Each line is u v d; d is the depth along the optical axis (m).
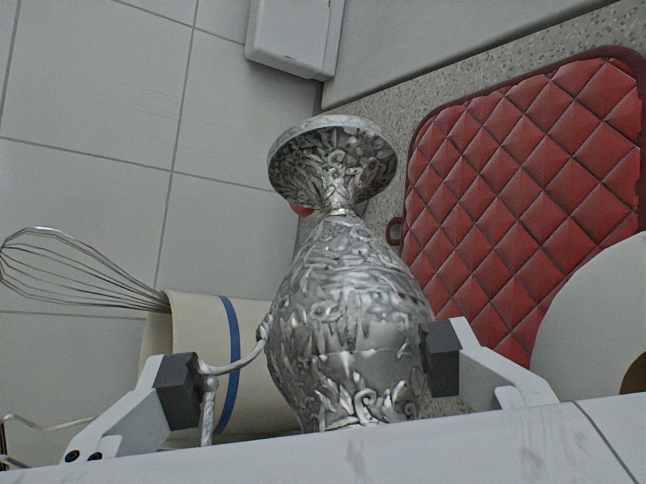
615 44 0.272
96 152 0.467
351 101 0.526
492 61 0.349
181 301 0.392
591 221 0.258
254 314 0.415
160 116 0.494
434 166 0.369
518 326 0.287
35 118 0.442
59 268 0.454
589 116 0.267
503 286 0.300
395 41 0.456
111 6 0.470
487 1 0.361
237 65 0.532
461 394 0.148
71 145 0.456
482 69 0.356
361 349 0.157
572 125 0.275
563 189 0.274
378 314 0.161
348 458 0.103
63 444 0.460
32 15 0.438
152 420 0.143
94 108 0.465
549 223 0.279
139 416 0.138
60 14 0.449
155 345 0.460
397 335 0.161
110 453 0.122
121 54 0.475
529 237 0.289
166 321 0.457
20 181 0.437
